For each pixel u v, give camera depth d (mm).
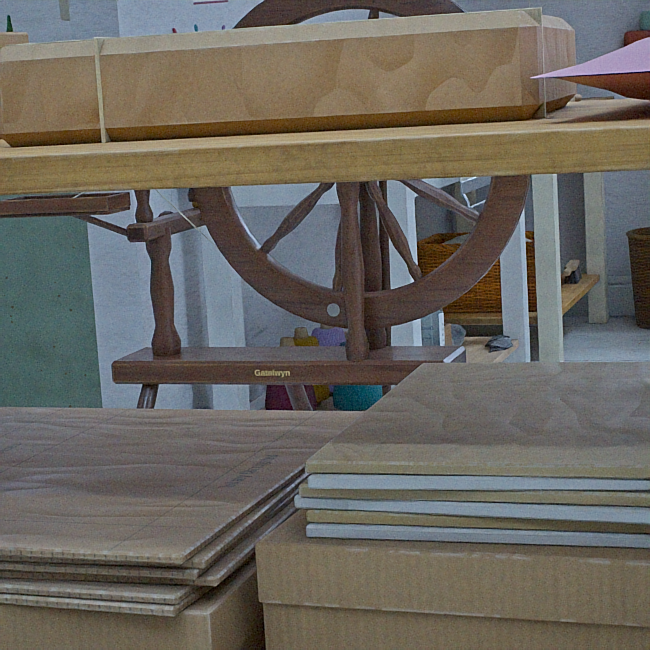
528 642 790
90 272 3144
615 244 5244
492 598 790
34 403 3233
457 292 2518
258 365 2585
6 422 1175
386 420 910
